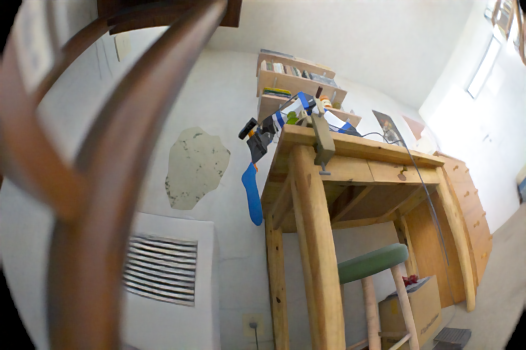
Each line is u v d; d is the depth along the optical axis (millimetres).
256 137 826
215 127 1090
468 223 511
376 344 264
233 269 677
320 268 295
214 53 1671
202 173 892
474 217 564
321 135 407
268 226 699
